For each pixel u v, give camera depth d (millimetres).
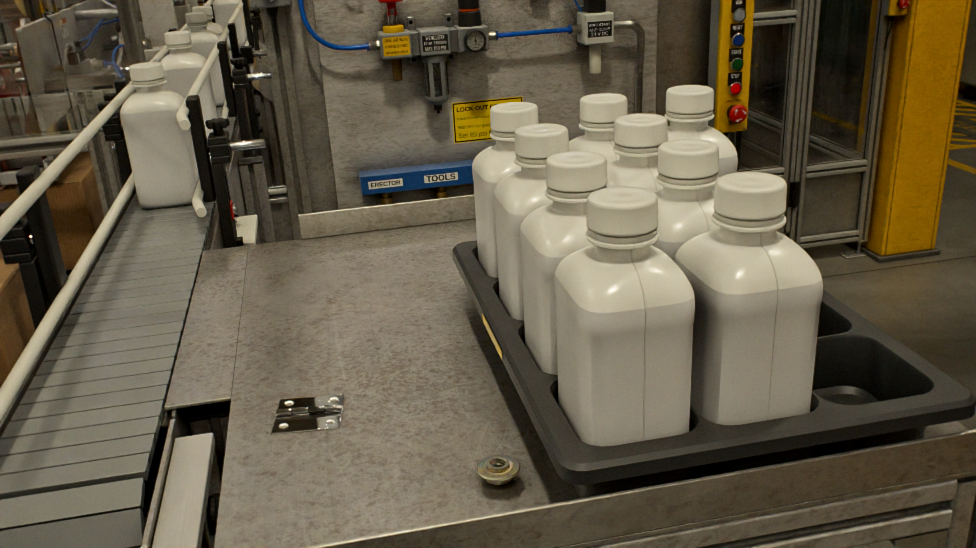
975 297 3301
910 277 3500
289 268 952
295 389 707
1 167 1937
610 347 504
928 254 3685
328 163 1857
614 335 501
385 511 556
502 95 1847
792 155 3491
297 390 705
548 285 587
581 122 776
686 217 596
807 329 527
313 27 1752
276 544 533
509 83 1840
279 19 1714
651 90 1908
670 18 1891
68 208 1983
